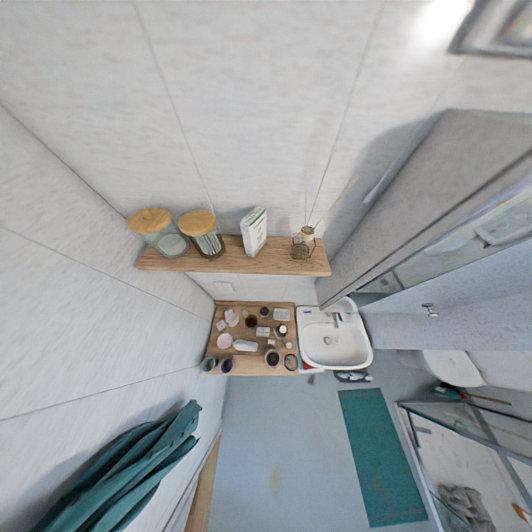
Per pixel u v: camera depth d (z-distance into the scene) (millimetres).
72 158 230
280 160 229
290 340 861
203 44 141
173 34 137
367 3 124
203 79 160
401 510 1003
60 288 236
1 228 182
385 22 131
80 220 258
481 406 1251
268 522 955
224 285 681
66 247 241
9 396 192
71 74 158
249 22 132
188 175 250
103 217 294
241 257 333
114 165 238
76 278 255
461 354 1205
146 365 413
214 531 927
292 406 1293
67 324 246
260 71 155
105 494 239
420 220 202
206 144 211
